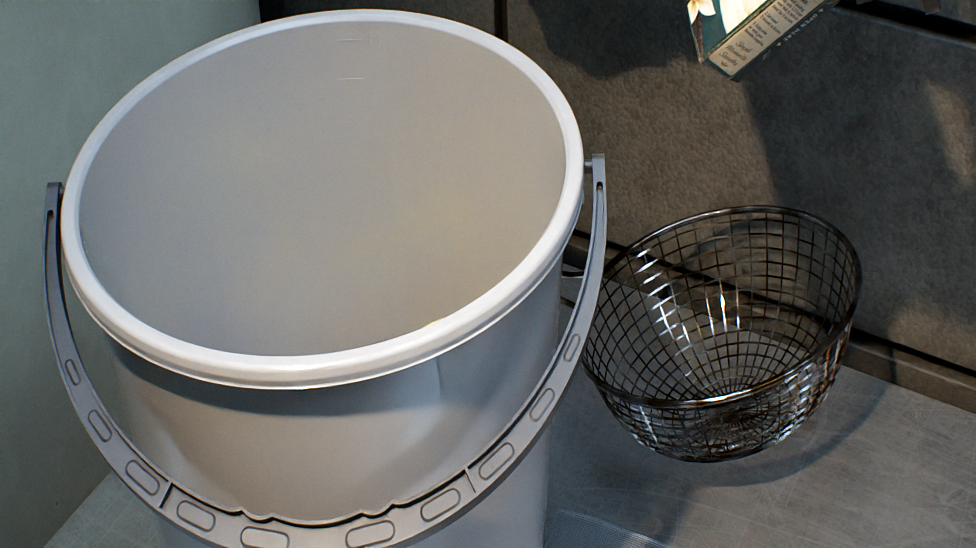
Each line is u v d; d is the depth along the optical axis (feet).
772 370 3.663
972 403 3.635
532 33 3.855
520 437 2.604
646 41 3.695
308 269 3.313
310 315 3.352
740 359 3.694
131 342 2.480
